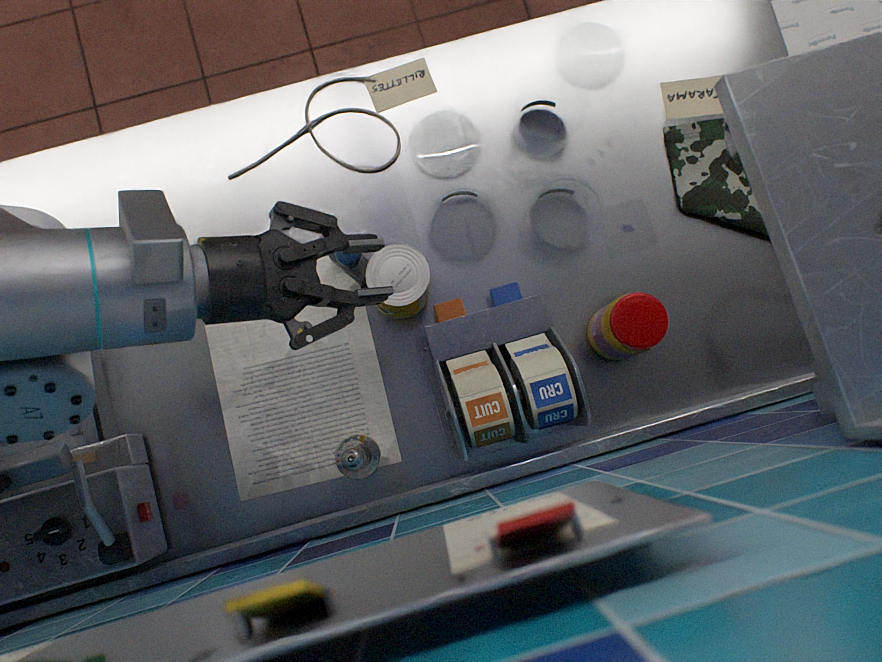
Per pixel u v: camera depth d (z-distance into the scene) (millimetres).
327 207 972
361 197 974
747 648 219
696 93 995
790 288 504
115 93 1951
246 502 915
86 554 804
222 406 932
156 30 1978
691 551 342
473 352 884
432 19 1983
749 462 532
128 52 1969
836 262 490
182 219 970
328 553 699
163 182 978
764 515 369
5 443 866
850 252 491
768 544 318
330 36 1976
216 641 330
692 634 242
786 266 501
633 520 330
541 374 812
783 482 433
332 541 786
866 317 485
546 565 297
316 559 682
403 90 996
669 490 513
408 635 338
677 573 314
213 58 1966
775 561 292
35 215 676
